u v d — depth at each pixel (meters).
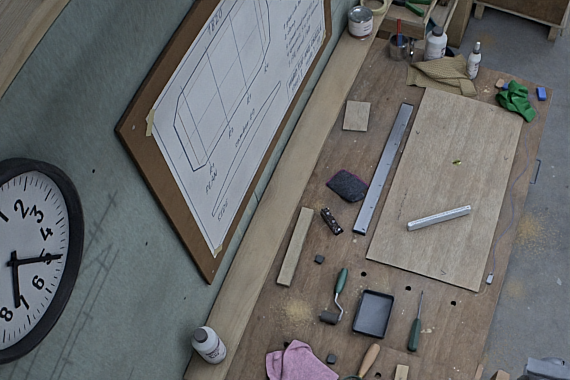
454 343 1.985
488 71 2.252
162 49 0.966
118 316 1.184
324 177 2.136
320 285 2.037
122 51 0.858
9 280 0.789
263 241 1.752
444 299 2.021
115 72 0.865
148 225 1.175
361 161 2.151
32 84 0.697
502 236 2.074
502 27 3.283
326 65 1.907
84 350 1.092
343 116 2.200
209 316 1.700
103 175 0.952
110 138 0.929
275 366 1.957
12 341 0.842
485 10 3.318
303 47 1.603
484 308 2.012
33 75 0.691
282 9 1.354
